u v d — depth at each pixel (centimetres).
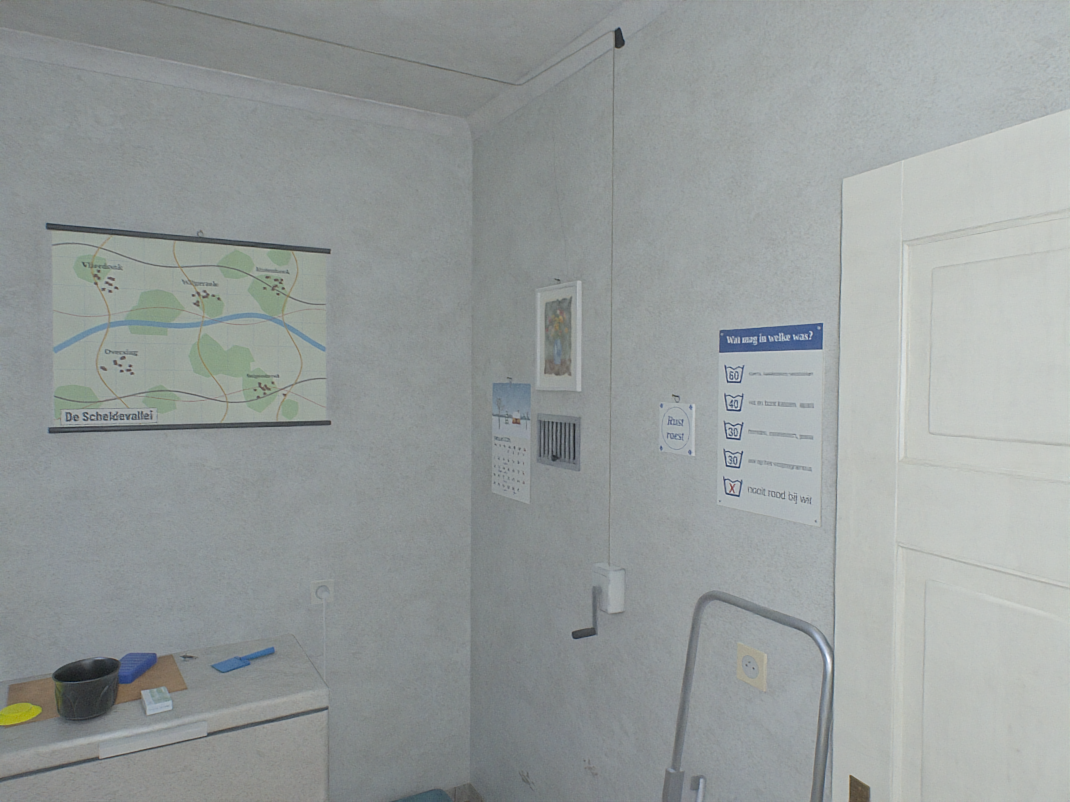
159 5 199.5
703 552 179.6
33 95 221.7
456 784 298.2
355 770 277.0
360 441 274.6
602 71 215.2
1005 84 117.8
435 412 289.3
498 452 275.1
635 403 202.8
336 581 271.5
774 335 159.2
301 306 262.1
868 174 114.7
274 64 237.1
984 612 98.3
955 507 101.6
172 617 244.5
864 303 115.6
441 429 290.8
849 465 118.5
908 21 132.1
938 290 104.3
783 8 156.8
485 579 286.8
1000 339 96.1
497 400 275.6
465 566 297.6
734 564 170.6
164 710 194.1
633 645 204.4
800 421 153.3
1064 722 89.1
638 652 202.5
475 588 295.0
